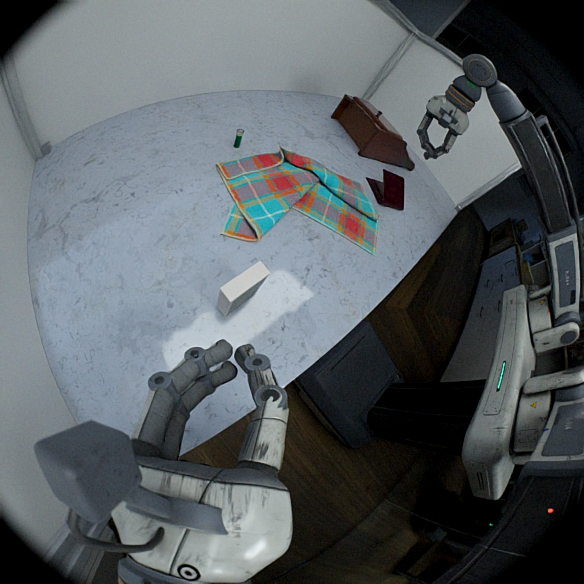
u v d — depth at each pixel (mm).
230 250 351
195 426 250
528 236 2204
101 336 239
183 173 367
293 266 381
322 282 391
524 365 244
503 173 515
